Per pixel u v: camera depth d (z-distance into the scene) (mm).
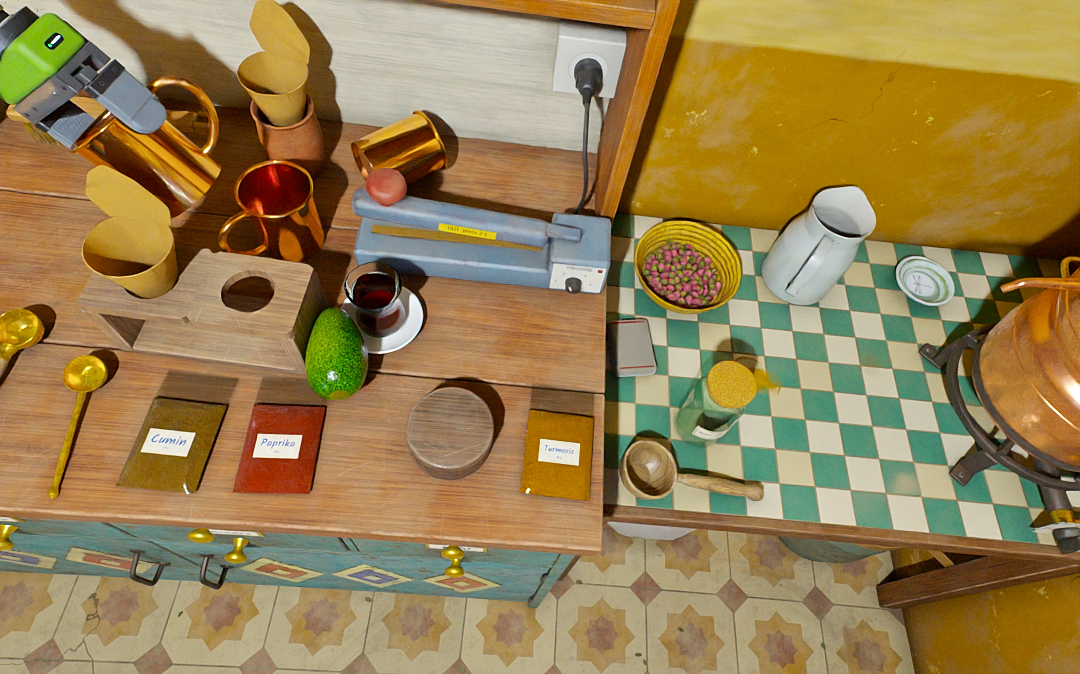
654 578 1541
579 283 853
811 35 844
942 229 1156
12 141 917
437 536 727
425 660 1412
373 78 925
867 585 1588
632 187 1102
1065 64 866
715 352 1039
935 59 866
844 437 992
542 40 857
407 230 858
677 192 1106
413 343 836
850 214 1023
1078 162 1010
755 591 1552
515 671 1420
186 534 939
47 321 799
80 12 866
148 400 766
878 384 1043
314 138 885
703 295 1065
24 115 659
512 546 742
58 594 1404
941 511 953
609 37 818
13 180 888
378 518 729
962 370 1072
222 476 734
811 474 958
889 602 1530
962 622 1376
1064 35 832
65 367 751
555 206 966
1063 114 934
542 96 935
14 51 590
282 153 877
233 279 741
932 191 1076
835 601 1562
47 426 741
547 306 883
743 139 998
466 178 974
